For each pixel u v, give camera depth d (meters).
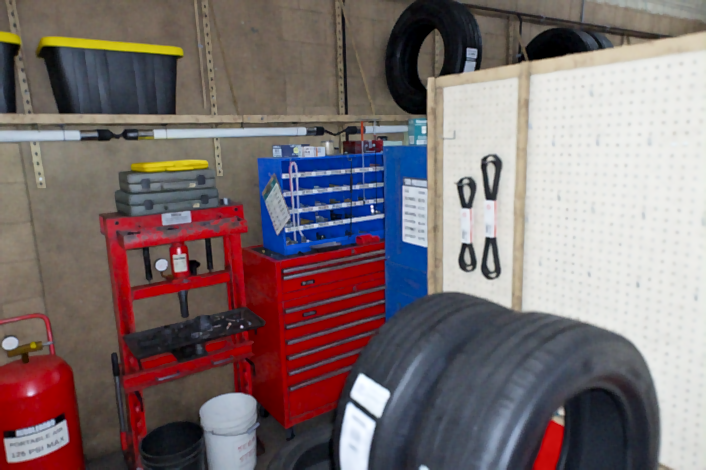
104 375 2.932
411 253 2.141
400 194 2.148
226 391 3.390
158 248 3.003
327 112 3.559
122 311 2.505
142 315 3.005
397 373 1.074
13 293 2.637
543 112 1.434
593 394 1.295
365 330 3.211
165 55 2.470
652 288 1.256
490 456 0.833
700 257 1.178
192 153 3.041
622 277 1.313
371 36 3.685
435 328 1.120
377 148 3.330
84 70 2.292
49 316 2.730
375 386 1.092
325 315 3.004
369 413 1.078
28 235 2.638
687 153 1.155
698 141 1.135
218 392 3.357
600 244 1.349
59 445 2.332
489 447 0.837
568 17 4.981
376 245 3.165
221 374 3.352
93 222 2.786
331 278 3.001
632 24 5.646
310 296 2.931
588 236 1.373
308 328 2.956
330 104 3.564
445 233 1.821
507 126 1.540
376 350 1.151
